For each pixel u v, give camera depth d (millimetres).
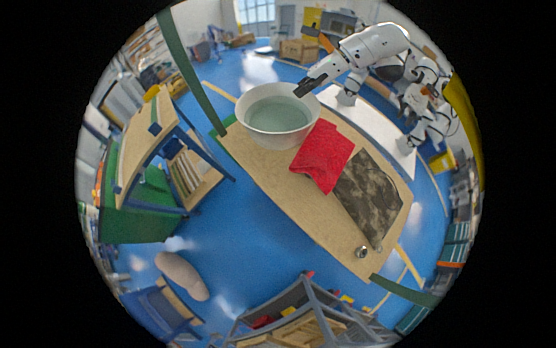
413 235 856
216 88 1732
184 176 917
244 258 906
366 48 106
